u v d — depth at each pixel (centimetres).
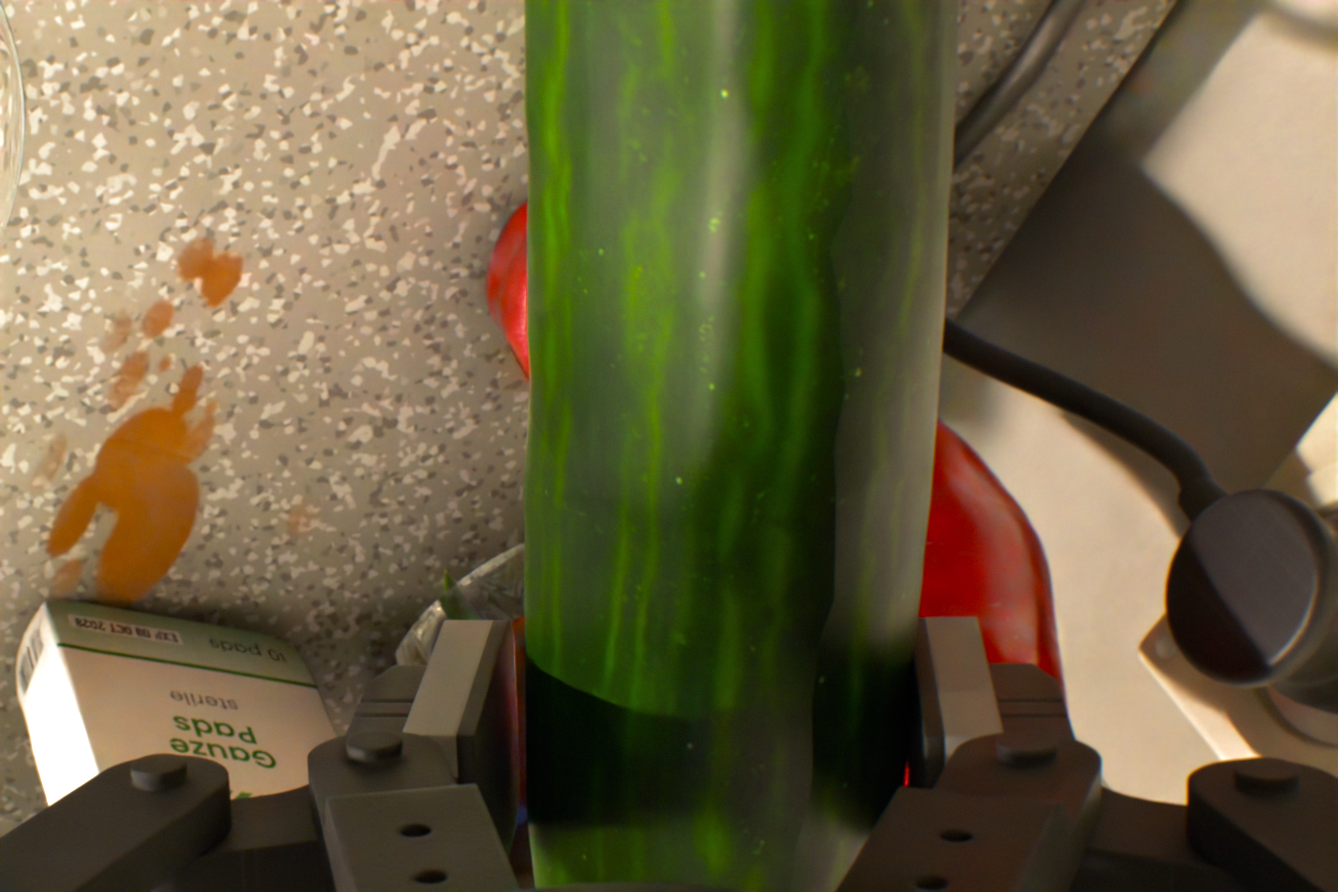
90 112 57.0
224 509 64.3
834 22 20.6
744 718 24.1
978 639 25.7
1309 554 49.8
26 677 64.2
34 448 61.8
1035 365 58.3
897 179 21.6
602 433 23.5
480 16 58.0
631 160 21.9
